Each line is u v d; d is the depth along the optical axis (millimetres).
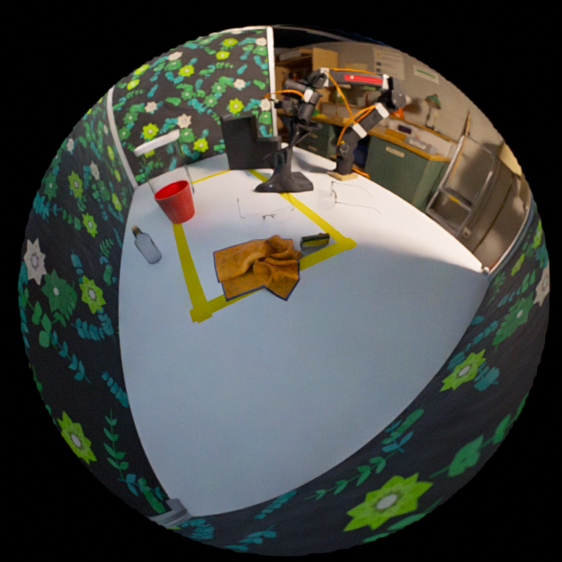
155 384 243
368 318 300
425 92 786
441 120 900
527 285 110
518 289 139
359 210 484
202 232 447
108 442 123
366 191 553
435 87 618
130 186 655
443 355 251
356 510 71
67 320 159
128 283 363
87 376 158
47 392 59
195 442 198
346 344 277
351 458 176
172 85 433
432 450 88
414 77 712
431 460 77
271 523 90
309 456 190
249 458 190
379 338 279
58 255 162
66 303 166
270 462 187
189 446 194
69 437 52
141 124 510
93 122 215
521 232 186
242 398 237
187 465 176
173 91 465
